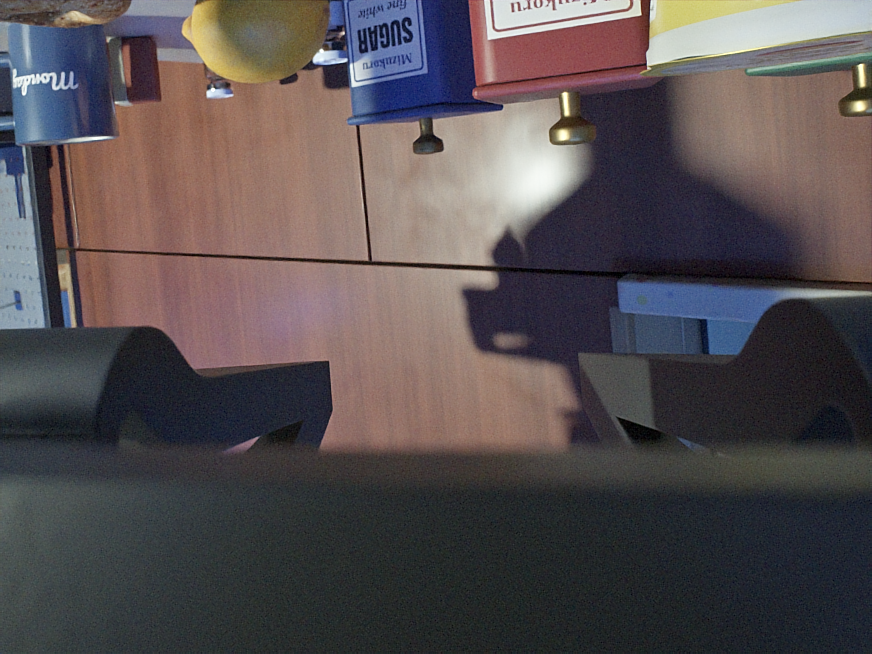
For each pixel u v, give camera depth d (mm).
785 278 450
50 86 470
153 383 70
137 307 984
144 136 932
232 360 849
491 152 585
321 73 707
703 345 728
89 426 61
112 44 576
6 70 1015
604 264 529
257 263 801
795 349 57
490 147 585
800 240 443
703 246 481
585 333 545
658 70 217
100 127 487
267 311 797
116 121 510
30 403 63
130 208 972
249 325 821
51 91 470
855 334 50
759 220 457
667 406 84
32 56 471
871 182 416
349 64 450
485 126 586
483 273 601
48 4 321
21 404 63
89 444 59
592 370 113
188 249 889
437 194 625
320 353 745
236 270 828
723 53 185
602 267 530
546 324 566
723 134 466
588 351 544
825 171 431
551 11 281
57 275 1061
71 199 1084
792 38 172
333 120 702
